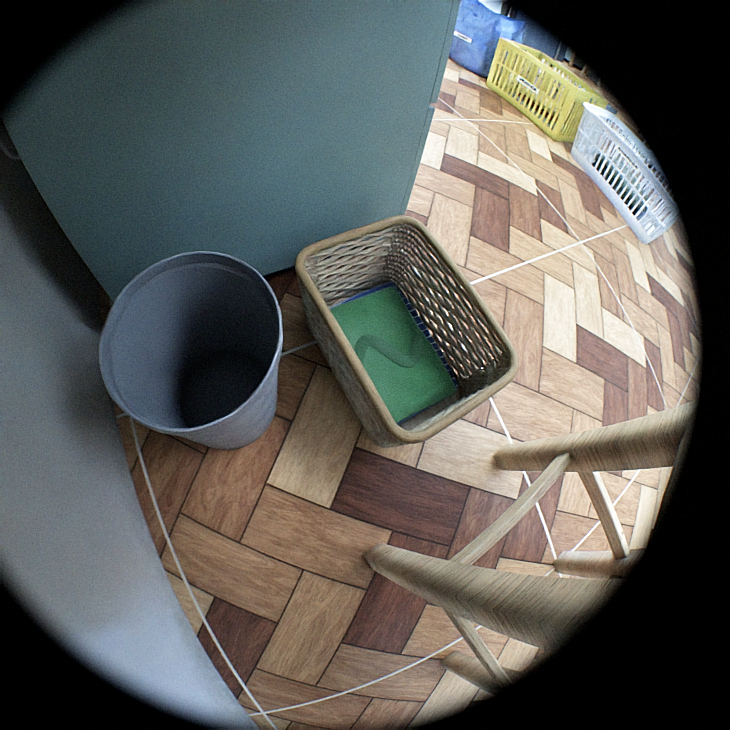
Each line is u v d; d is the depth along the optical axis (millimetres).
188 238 461
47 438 302
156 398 452
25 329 319
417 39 286
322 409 561
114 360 354
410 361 553
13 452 228
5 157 281
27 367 305
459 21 1055
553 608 124
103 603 246
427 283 561
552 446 369
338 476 518
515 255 713
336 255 535
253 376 575
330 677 369
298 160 419
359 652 392
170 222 421
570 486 498
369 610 426
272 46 259
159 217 404
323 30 255
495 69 1065
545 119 1047
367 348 563
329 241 497
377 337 569
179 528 472
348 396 561
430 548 469
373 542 475
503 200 794
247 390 565
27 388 293
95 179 307
